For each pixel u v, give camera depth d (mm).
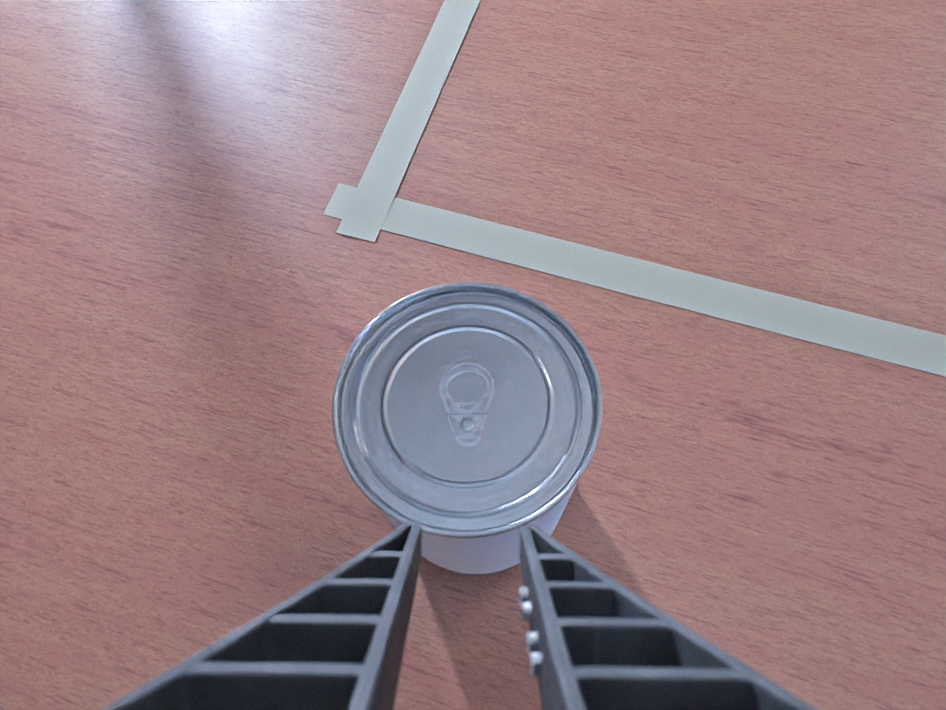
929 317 326
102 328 336
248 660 91
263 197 367
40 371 327
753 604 274
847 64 397
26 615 280
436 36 416
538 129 383
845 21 411
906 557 280
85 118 395
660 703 81
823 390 312
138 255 354
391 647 93
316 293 341
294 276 346
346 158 377
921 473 294
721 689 81
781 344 322
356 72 405
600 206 359
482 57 408
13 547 292
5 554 290
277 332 332
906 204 354
